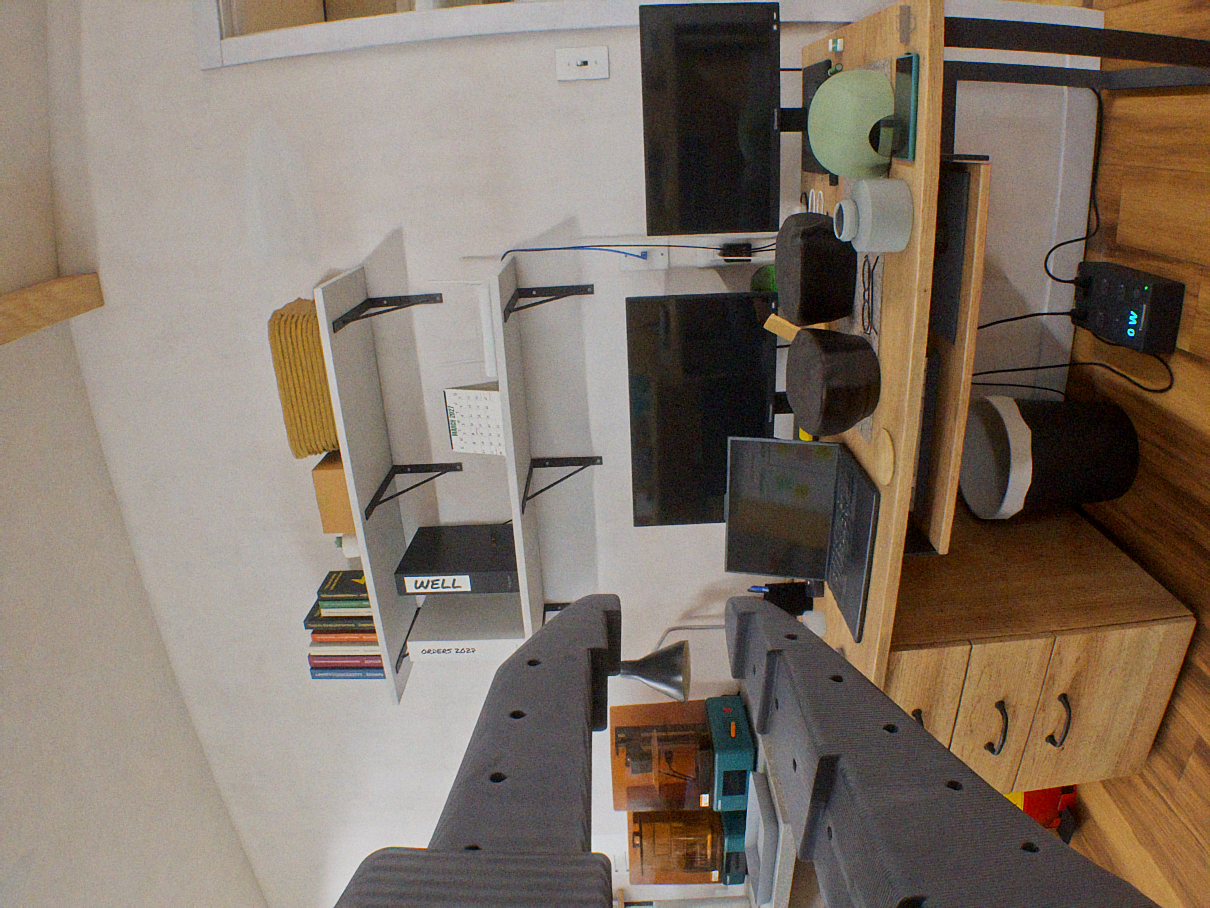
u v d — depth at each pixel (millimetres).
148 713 2078
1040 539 1682
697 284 1786
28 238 1627
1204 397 1347
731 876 2088
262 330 1830
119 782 1895
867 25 1161
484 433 1677
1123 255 1577
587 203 1717
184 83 1605
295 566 2083
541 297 1800
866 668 1373
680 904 2088
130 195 1700
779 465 1519
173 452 1955
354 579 1935
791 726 87
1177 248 1390
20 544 1610
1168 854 1412
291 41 1563
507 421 1599
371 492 1773
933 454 1286
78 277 1694
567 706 84
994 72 1510
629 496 1993
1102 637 1347
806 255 1304
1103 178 1618
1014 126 1631
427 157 1679
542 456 1953
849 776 72
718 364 1675
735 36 1421
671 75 1451
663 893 2590
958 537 1720
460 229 1740
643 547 2050
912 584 1552
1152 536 1529
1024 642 1348
